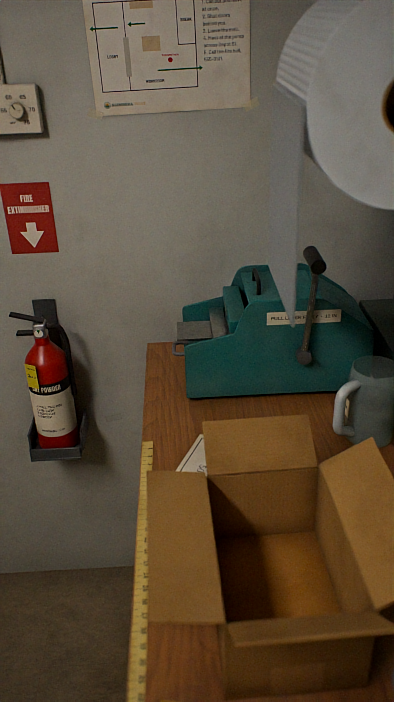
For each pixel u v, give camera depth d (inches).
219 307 61.31
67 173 60.42
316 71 29.94
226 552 41.07
